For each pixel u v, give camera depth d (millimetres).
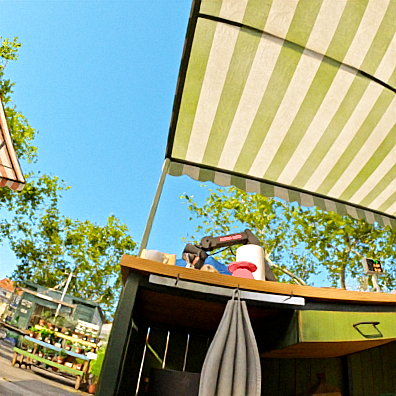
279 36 1317
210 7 1268
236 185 2239
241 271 842
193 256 839
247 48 1423
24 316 7686
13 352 4689
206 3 1253
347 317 734
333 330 697
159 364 1148
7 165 2299
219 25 1344
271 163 2130
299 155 2012
